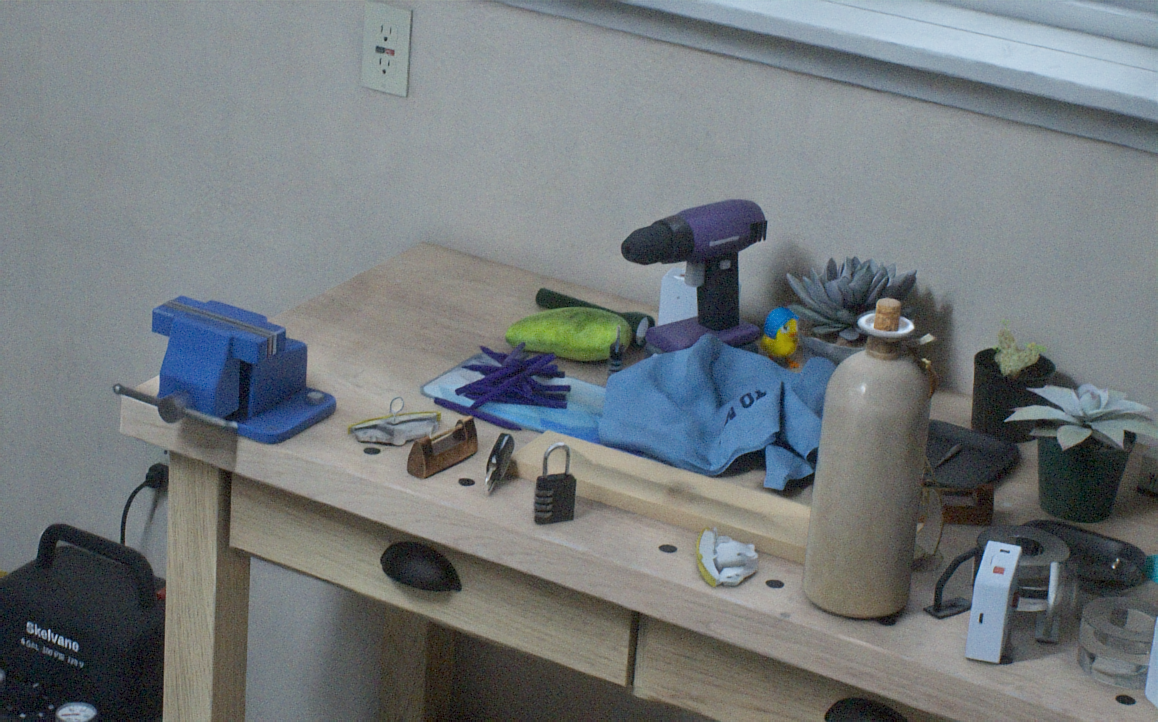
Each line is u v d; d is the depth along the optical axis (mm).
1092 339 3257
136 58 3921
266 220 3873
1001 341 3236
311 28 3743
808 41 3238
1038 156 3232
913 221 3340
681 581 2895
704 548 2944
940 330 3360
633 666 3046
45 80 4023
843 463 2781
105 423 4142
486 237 3681
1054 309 3273
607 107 3527
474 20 3599
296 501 3222
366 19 3683
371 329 3452
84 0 3943
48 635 3875
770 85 3394
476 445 3139
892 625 2830
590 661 3056
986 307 3319
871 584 2813
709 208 3262
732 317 3323
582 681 3793
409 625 3789
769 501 3028
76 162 4034
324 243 3829
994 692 2729
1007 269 3291
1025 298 3289
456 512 3028
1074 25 3256
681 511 3000
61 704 3876
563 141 3576
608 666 3044
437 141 3682
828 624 2826
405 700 3829
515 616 3095
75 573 3954
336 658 4021
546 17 3539
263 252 3892
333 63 3739
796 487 3106
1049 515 3073
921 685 2772
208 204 3922
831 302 3256
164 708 3411
